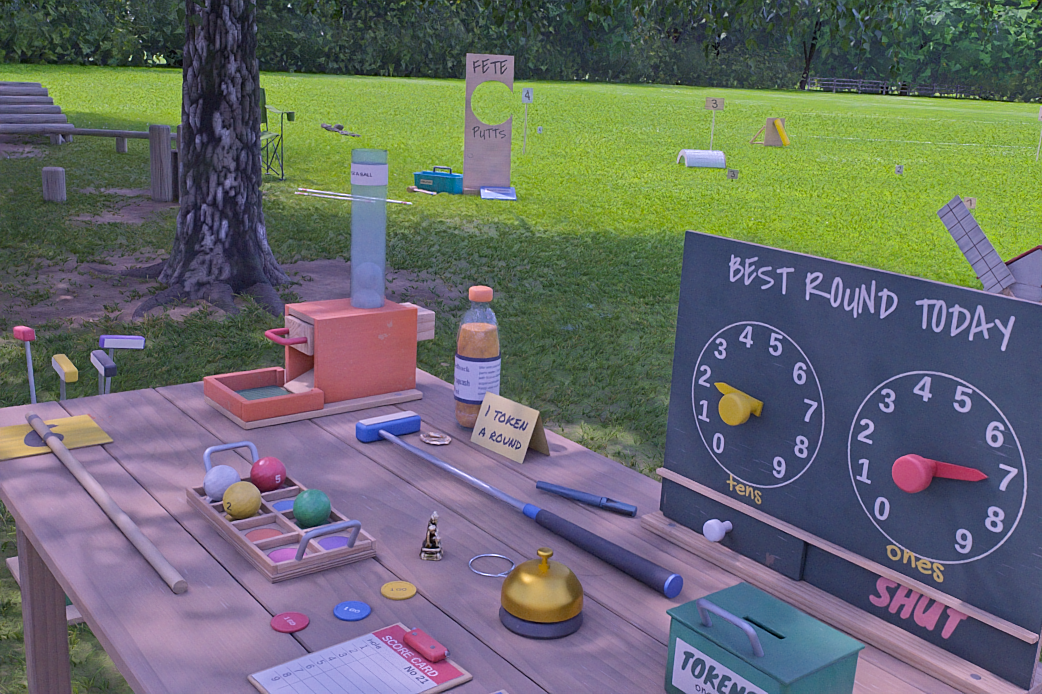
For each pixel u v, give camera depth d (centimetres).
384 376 167.6
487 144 998.3
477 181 1000.7
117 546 115.7
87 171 1030.4
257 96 577.5
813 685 85.0
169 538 118.2
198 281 542.8
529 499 134.0
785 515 114.1
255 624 101.6
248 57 572.4
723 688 87.9
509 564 116.5
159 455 141.7
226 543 117.7
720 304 117.6
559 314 551.5
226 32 563.9
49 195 817.0
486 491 132.9
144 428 151.2
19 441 142.6
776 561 114.6
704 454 122.3
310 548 114.7
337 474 138.6
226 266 551.7
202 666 94.3
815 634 89.5
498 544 121.1
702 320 120.0
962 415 96.6
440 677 93.6
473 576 113.3
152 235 711.4
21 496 126.8
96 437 145.7
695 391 122.2
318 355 159.4
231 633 99.8
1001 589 95.7
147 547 112.6
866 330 103.4
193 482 133.6
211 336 474.1
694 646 90.0
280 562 109.8
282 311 519.6
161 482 133.1
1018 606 94.6
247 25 573.3
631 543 123.2
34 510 123.3
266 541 114.5
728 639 87.9
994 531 95.5
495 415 151.0
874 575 106.1
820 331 107.6
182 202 564.9
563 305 572.5
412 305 176.3
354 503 130.0
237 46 566.8
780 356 112.0
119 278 578.6
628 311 566.8
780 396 112.6
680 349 123.2
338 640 99.6
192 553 115.0
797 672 83.6
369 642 98.5
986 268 363.7
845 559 108.6
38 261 610.5
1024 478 92.7
